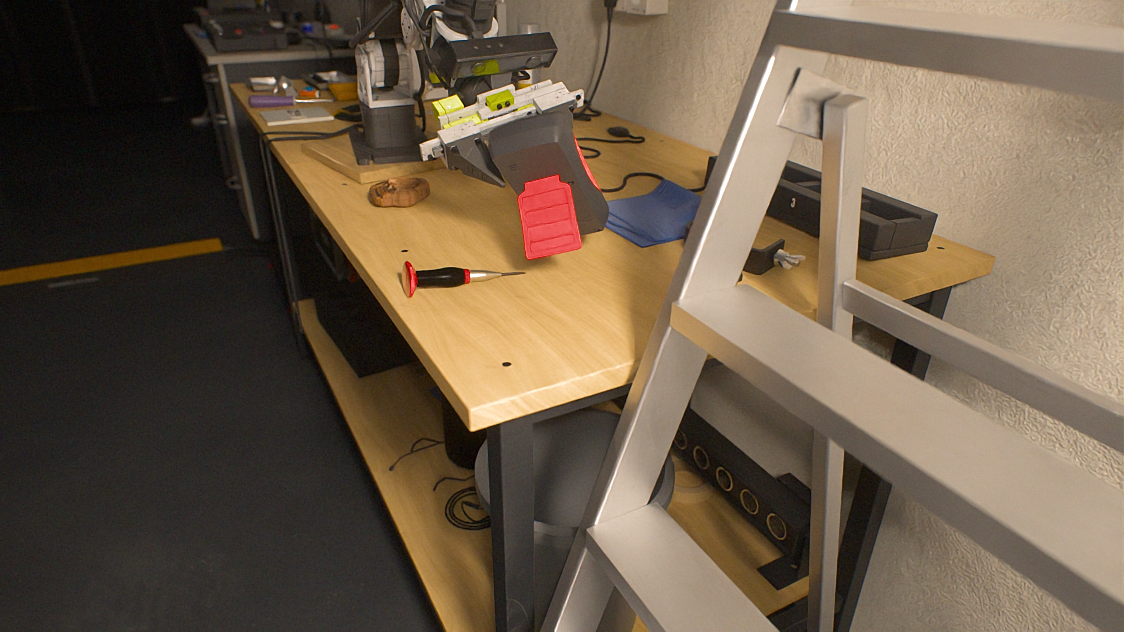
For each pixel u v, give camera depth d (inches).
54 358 85.64
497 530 29.03
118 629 52.77
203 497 64.94
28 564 58.09
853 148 22.87
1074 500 15.38
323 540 60.46
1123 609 13.08
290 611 54.18
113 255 108.21
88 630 52.69
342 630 52.74
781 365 20.04
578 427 44.12
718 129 51.03
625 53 58.91
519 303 30.09
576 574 27.25
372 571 57.58
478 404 23.61
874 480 42.11
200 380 81.74
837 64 41.07
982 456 16.63
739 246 23.87
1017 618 38.87
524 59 30.81
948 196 36.92
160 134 178.75
